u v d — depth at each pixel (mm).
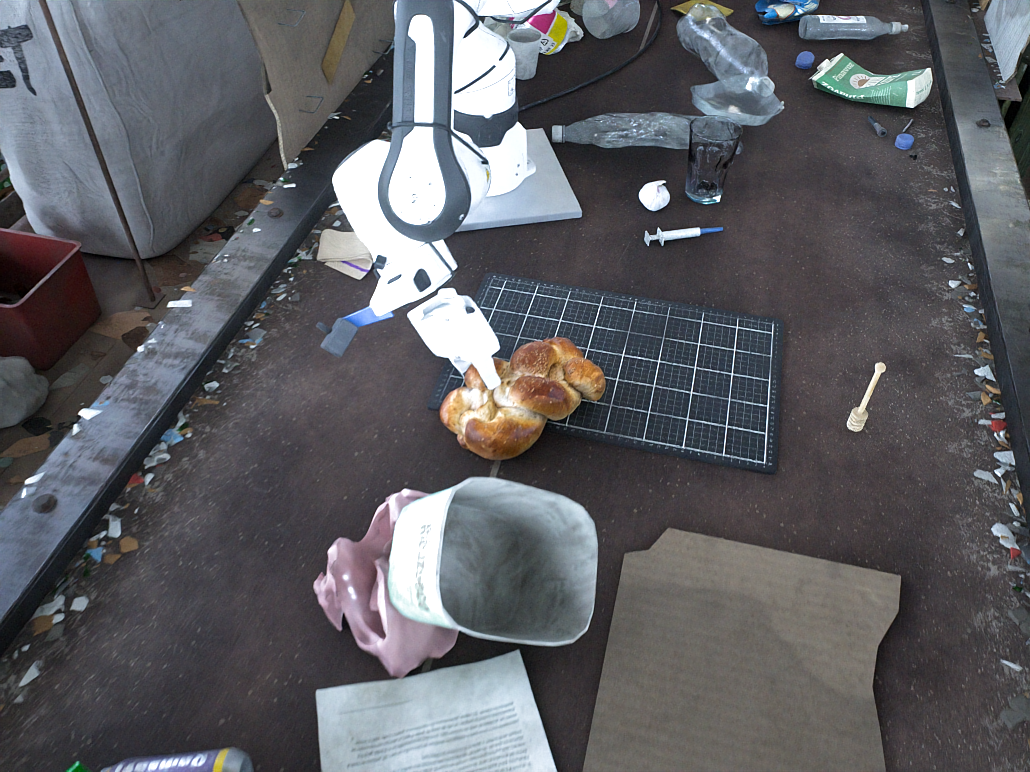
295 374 1179
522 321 1257
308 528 999
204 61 2683
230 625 911
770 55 1900
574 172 1552
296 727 835
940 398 1158
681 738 826
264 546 981
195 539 987
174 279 2669
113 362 2409
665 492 1041
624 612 921
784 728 834
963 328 1259
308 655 887
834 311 1284
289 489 1039
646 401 1144
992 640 907
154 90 2513
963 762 818
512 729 828
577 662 885
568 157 1588
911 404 1149
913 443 1100
